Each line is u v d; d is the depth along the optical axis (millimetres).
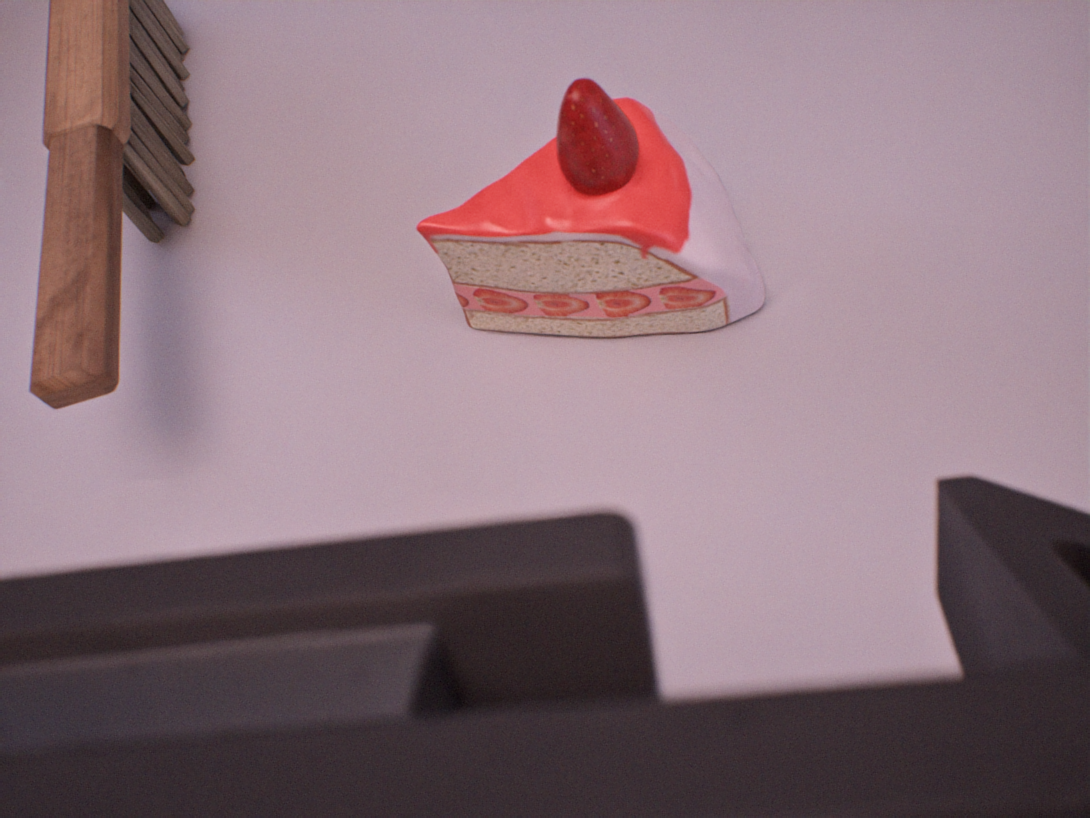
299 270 356
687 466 291
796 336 306
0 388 354
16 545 320
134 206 360
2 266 386
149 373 345
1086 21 348
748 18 379
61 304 277
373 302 343
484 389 317
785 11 377
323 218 367
